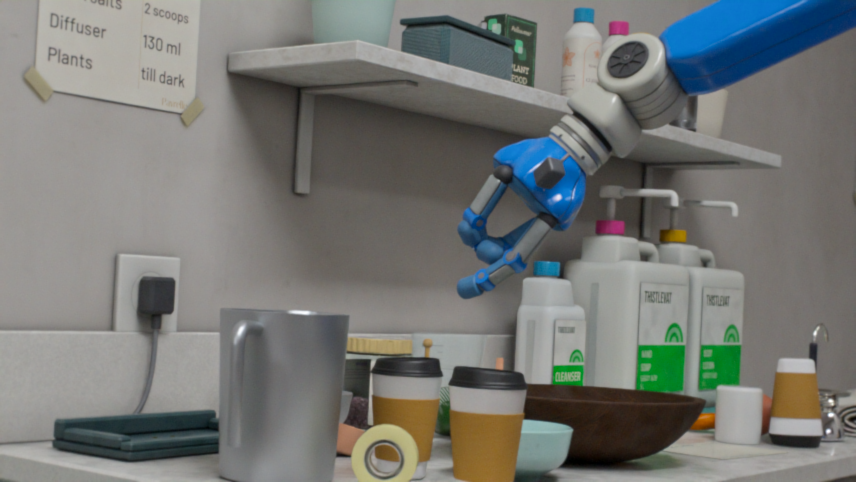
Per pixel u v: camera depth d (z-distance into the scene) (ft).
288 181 5.290
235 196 5.065
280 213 5.259
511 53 5.721
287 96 5.274
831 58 9.723
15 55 4.286
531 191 4.091
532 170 4.089
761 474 4.594
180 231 4.853
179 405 4.818
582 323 6.385
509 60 5.709
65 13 4.429
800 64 9.278
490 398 3.533
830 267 9.806
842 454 5.235
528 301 6.287
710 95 7.177
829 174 9.747
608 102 4.132
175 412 4.556
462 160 6.198
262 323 3.664
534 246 4.110
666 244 7.160
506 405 3.546
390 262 5.803
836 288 9.909
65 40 4.432
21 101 4.308
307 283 5.391
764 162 7.284
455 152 6.154
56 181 4.422
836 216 9.874
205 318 4.960
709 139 6.752
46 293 4.402
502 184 4.130
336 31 4.938
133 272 4.649
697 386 7.036
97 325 4.569
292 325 3.664
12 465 4.059
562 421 4.294
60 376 4.407
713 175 8.255
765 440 5.627
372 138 5.687
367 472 3.657
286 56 4.818
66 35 4.434
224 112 5.010
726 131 8.384
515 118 5.917
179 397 4.817
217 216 4.995
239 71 4.988
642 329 6.537
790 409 5.409
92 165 4.536
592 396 5.022
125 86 4.631
